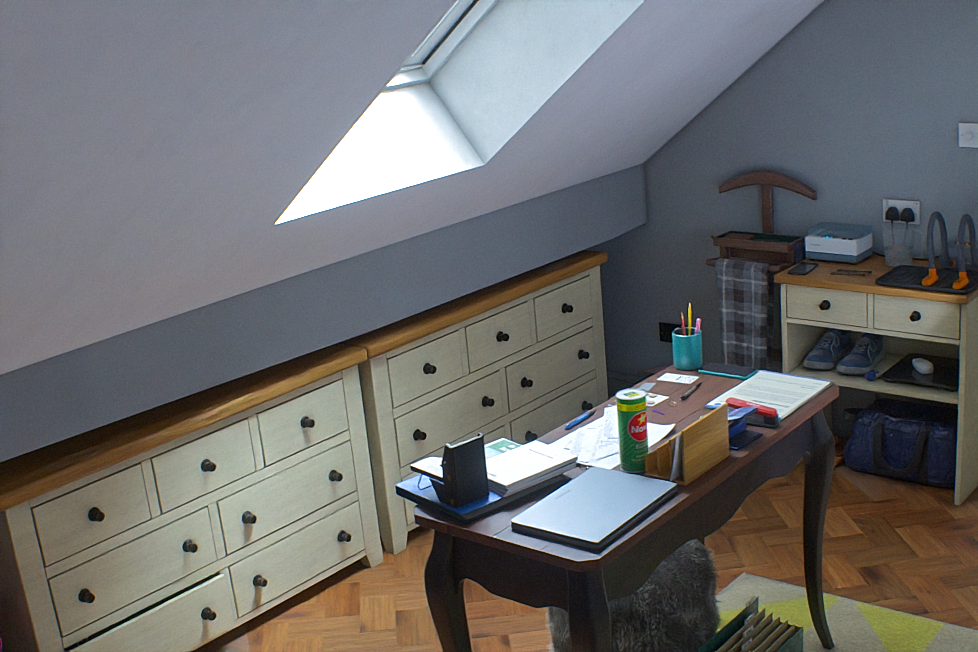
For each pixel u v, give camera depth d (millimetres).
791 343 4624
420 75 3985
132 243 2898
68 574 3358
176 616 3628
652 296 5440
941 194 4458
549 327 4902
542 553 2503
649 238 5364
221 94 2487
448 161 3887
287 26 2390
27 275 2702
